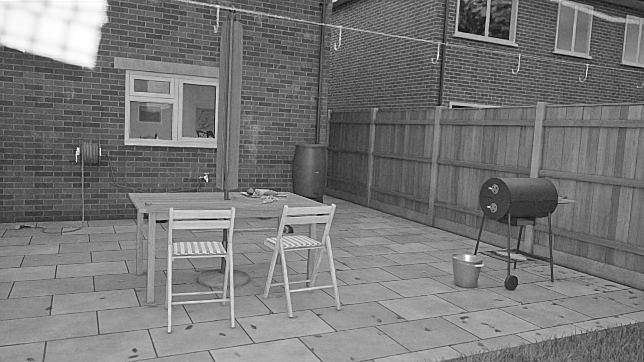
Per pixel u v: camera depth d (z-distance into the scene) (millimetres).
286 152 8015
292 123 8008
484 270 5277
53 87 6500
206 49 7299
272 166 7936
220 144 4364
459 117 7222
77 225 6480
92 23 807
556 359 3050
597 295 4598
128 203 7051
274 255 3883
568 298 4461
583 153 5455
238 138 4385
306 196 7633
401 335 3443
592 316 4022
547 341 3391
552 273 4913
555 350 3241
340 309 3890
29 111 6411
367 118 9512
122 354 2950
